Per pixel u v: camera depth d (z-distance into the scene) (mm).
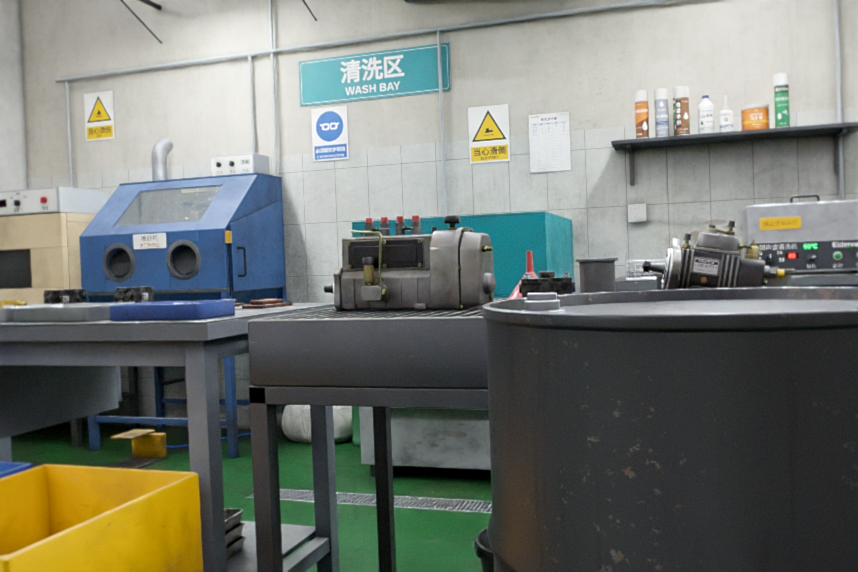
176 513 1563
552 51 4127
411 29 4358
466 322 1478
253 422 1624
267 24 4627
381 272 1818
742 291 1259
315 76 4538
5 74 5055
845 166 3724
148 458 4035
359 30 4452
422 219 3441
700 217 3931
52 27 5102
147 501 1481
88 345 1794
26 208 4392
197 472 1704
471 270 1719
